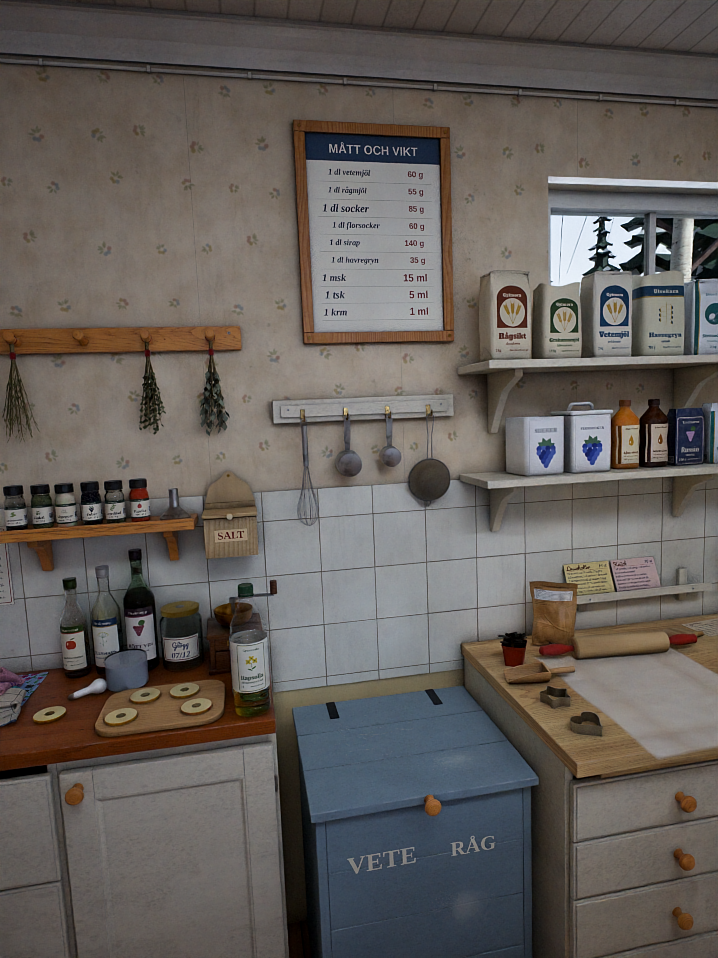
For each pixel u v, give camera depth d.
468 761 1.326
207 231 1.500
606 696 1.390
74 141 1.423
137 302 1.487
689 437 1.667
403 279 1.595
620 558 1.814
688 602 1.877
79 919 1.214
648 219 1.856
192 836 1.248
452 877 1.265
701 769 1.241
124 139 1.443
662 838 1.240
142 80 1.436
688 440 1.667
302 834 1.721
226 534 1.471
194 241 1.497
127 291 1.480
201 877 1.261
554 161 1.652
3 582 1.487
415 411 1.619
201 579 1.581
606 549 1.802
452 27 1.475
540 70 1.593
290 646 1.647
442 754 1.357
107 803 1.207
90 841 1.201
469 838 1.263
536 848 1.351
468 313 1.651
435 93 1.571
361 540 1.653
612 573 1.814
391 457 1.581
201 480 1.562
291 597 1.632
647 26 1.503
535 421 1.547
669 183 1.745
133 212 1.463
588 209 1.796
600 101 1.658
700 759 1.241
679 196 1.837
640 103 1.681
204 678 1.436
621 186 1.754
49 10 1.336
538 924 1.365
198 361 1.529
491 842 1.274
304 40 1.455
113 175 1.446
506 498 1.625
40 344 1.437
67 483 1.424
